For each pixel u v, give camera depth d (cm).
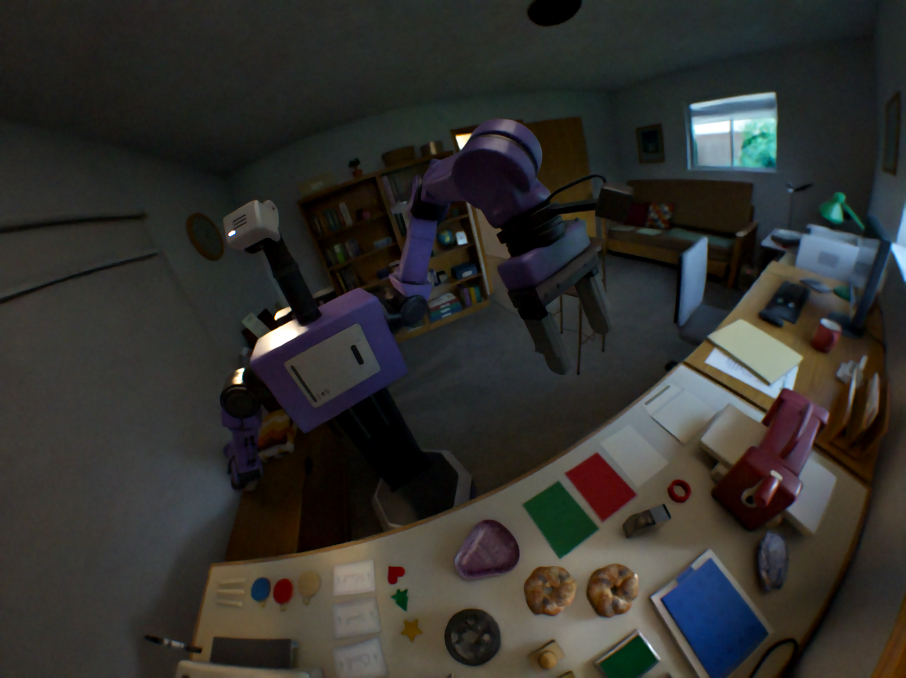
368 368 60.5
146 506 50.0
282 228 228.8
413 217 52.2
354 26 79.1
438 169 35.2
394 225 235.5
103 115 46.2
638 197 263.4
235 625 28.4
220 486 88.6
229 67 71.5
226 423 47.4
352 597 35.0
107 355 57.3
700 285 95.4
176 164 118.9
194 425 90.6
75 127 38.7
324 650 25.4
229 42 57.3
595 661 15.3
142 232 85.0
